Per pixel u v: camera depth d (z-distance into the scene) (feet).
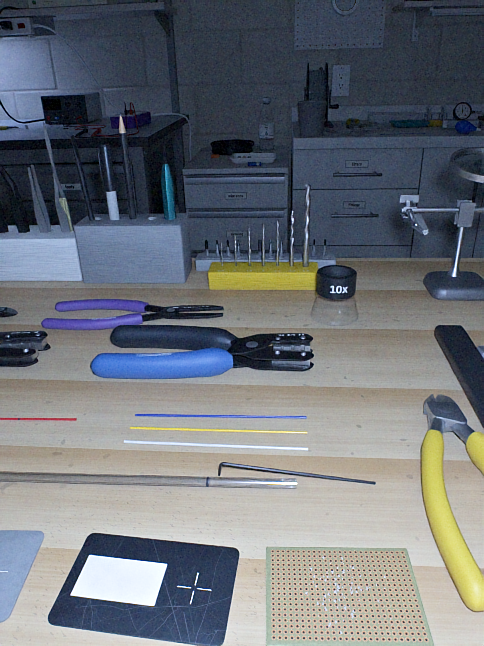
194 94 7.251
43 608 0.755
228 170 5.993
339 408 1.173
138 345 1.430
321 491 0.949
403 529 0.866
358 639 0.696
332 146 5.747
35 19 6.193
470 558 0.751
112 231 1.789
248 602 0.756
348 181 6.005
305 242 1.760
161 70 7.129
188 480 0.984
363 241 6.321
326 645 0.691
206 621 0.727
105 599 0.760
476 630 0.707
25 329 1.571
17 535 0.870
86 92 7.330
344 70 6.829
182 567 0.807
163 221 1.813
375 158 5.864
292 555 0.820
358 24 6.629
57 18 6.529
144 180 5.489
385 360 1.353
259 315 1.613
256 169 5.964
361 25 6.632
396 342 1.437
